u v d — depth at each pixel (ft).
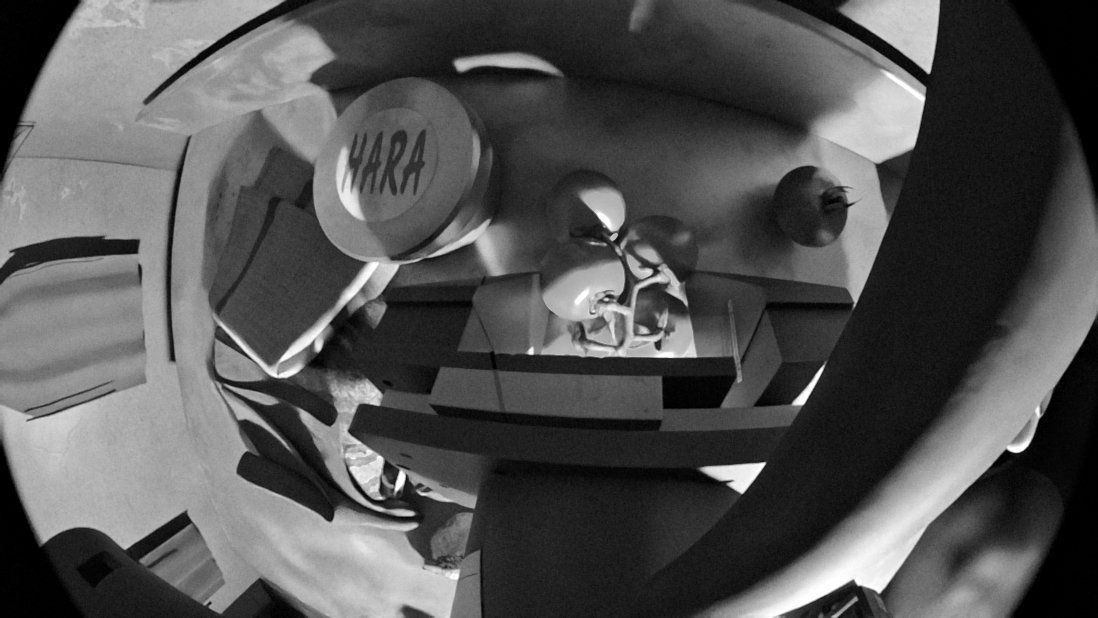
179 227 0.751
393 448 0.195
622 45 0.433
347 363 0.584
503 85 0.588
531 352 0.422
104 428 0.877
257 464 0.677
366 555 0.778
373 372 0.235
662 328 0.507
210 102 0.520
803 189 0.436
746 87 0.455
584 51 0.470
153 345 1.502
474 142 0.416
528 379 0.194
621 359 0.194
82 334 0.709
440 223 0.432
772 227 0.562
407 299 0.266
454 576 0.547
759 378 0.221
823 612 0.379
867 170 0.509
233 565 1.968
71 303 0.592
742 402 0.252
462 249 0.635
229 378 0.602
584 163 0.591
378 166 0.434
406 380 0.233
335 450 0.483
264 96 0.581
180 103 0.455
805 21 0.248
